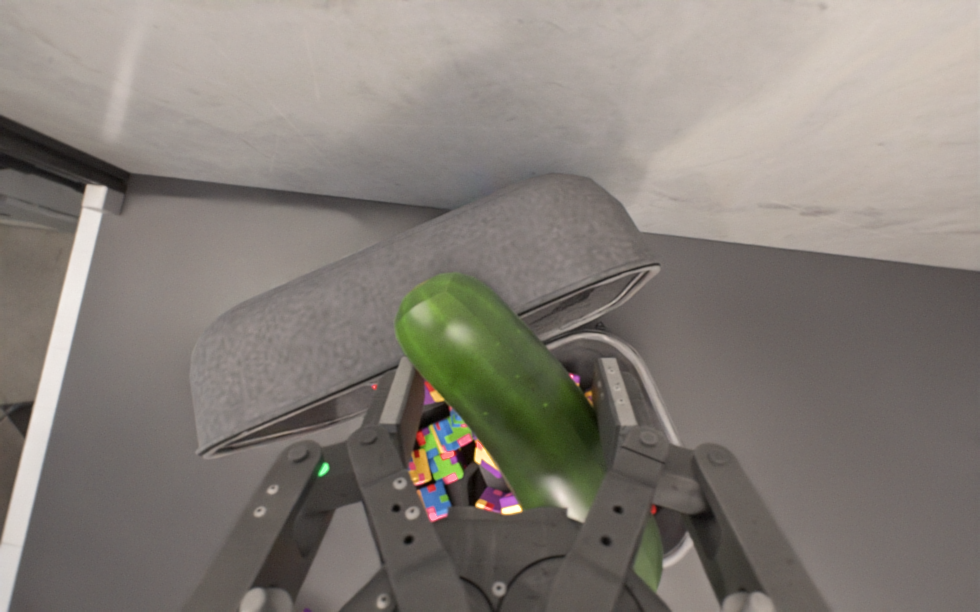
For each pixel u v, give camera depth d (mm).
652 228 515
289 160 461
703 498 128
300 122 369
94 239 586
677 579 488
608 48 231
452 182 458
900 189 338
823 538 482
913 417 489
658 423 435
